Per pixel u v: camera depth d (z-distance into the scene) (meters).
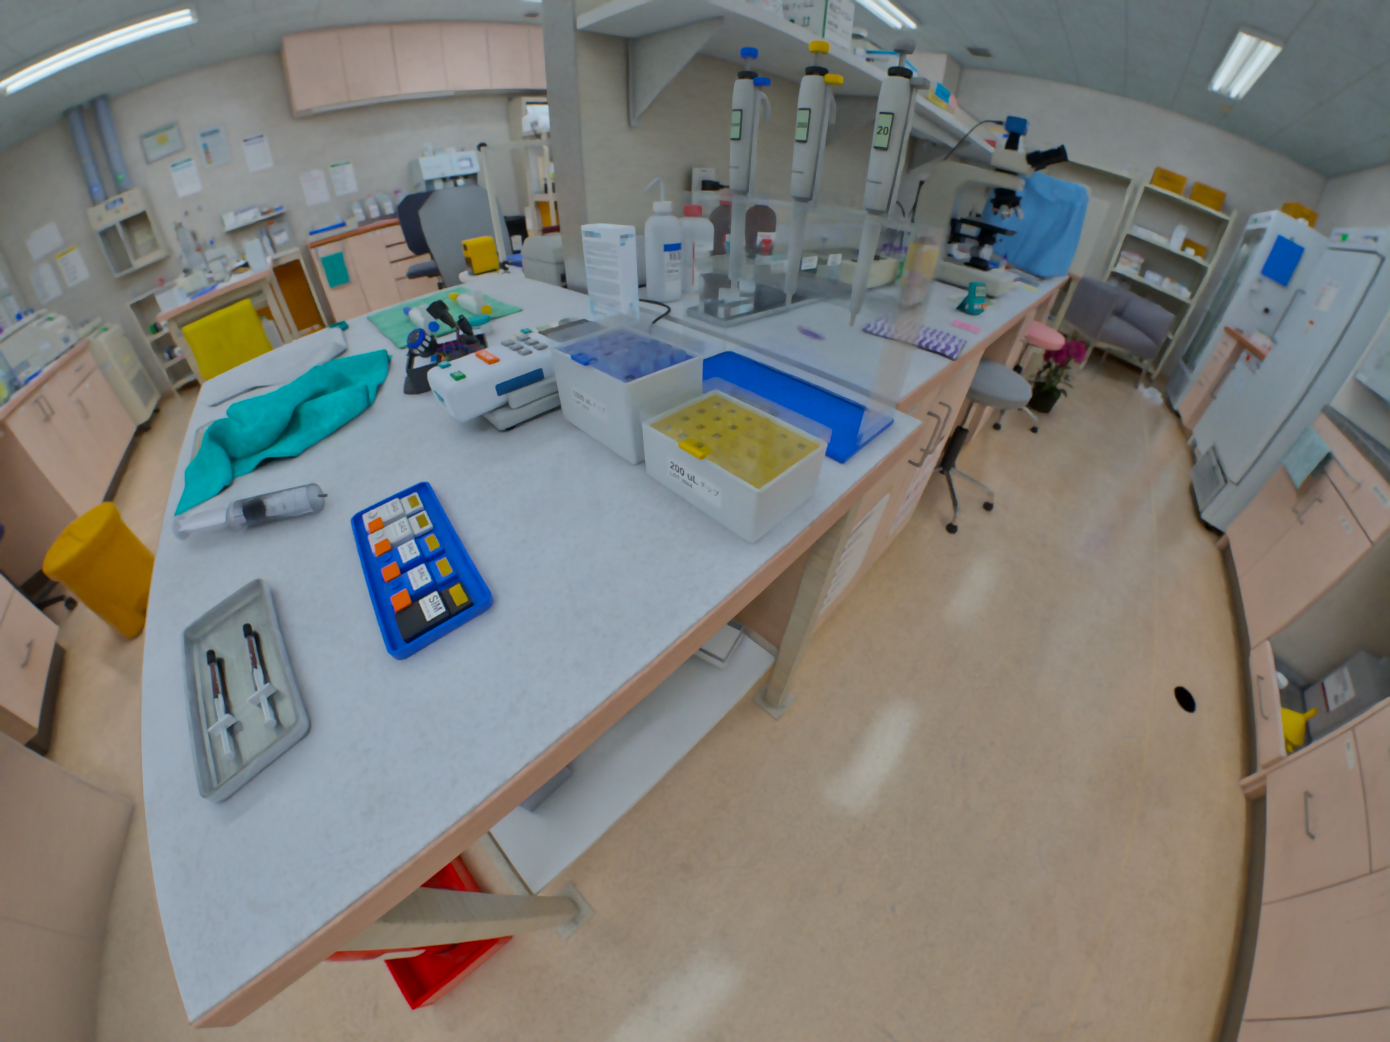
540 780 0.211
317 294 3.048
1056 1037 0.476
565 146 0.621
